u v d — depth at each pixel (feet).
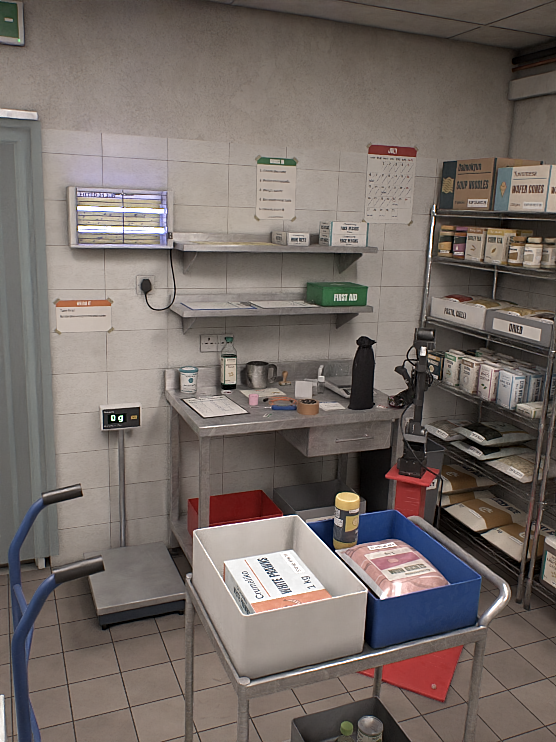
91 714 7.897
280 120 10.747
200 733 7.676
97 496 11.046
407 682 8.583
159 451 11.276
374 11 10.118
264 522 5.933
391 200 11.831
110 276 10.303
